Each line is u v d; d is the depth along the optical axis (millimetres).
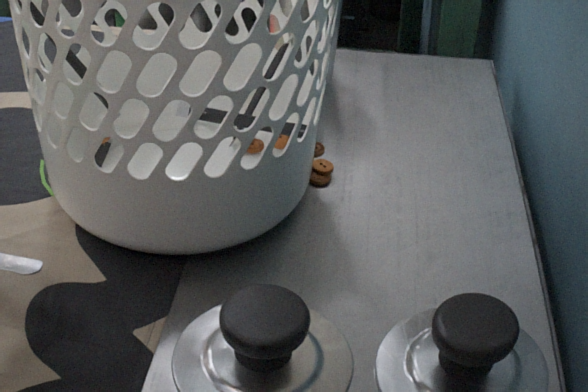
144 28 1165
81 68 526
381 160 621
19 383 398
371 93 724
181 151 624
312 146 535
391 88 732
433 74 758
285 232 538
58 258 504
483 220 545
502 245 517
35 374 406
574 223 523
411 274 494
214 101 677
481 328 291
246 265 505
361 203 568
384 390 300
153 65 665
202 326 336
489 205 561
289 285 486
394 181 594
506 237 525
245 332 294
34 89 489
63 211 552
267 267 503
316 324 337
